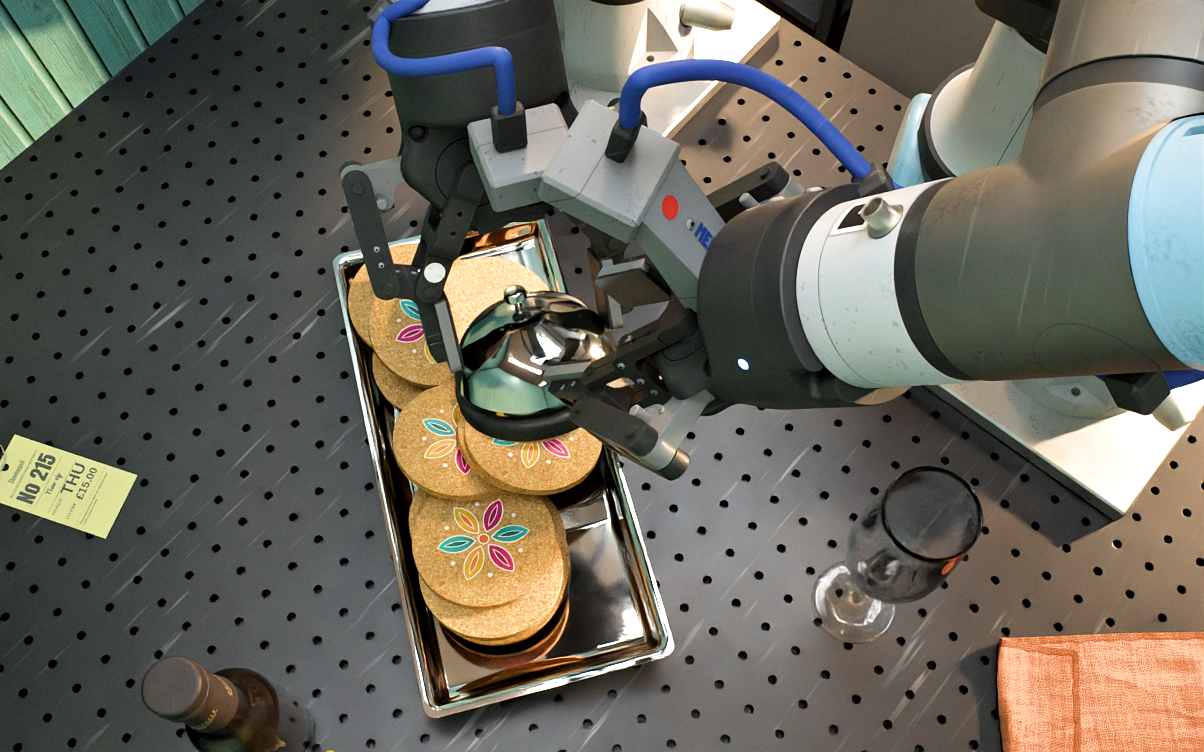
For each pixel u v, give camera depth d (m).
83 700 0.811
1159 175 0.284
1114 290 0.293
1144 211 0.285
